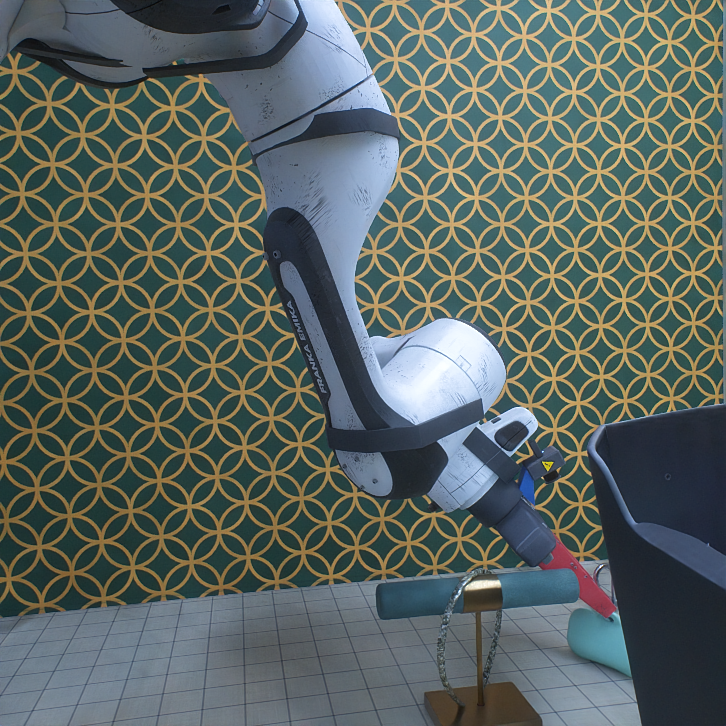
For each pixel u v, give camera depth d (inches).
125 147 34.63
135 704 25.78
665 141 39.80
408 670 27.62
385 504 37.62
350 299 20.59
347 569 37.36
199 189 35.32
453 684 26.45
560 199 38.80
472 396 23.21
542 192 38.60
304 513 36.85
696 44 39.92
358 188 20.14
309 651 29.51
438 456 22.03
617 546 16.64
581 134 38.89
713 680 14.47
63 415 34.54
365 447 21.37
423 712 24.59
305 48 18.81
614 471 18.52
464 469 26.13
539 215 38.61
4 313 33.91
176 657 29.39
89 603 35.07
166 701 25.90
